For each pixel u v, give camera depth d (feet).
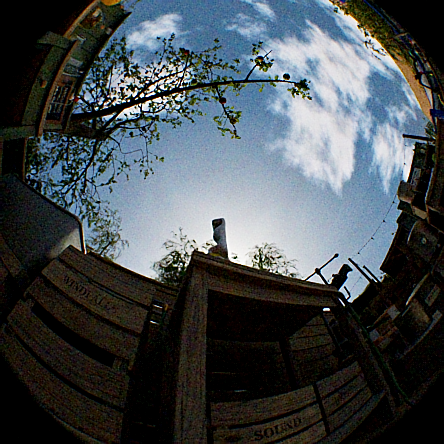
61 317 0.465
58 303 0.520
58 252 0.918
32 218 0.736
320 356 2.618
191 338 0.847
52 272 0.641
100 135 4.929
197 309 1.102
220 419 0.394
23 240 0.511
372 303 14.475
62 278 0.685
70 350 0.341
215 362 2.085
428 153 1.874
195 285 1.332
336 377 0.760
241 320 2.128
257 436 0.259
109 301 0.842
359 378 0.661
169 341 1.832
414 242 2.280
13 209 0.515
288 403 0.546
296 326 2.460
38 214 0.840
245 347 2.599
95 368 0.367
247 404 0.539
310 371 2.156
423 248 1.864
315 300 1.863
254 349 2.602
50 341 0.265
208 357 2.144
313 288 1.945
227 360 2.196
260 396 1.530
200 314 1.069
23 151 0.912
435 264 1.180
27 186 0.888
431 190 1.508
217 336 2.358
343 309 1.727
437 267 1.093
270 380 1.906
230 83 3.603
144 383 1.208
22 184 0.813
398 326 1.095
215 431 0.292
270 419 0.651
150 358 1.679
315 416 0.363
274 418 0.635
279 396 0.618
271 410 0.490
